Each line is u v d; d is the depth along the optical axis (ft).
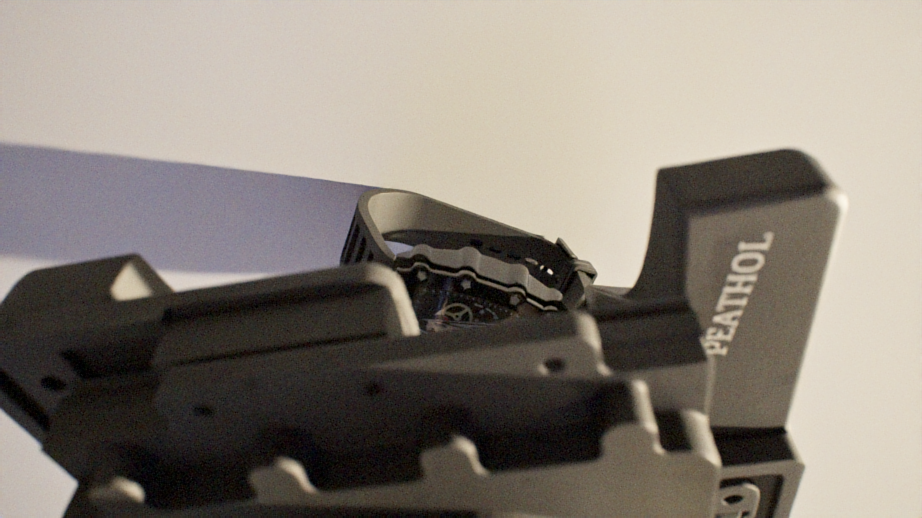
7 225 0.786
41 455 0.960
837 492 0.958
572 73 0.688
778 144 0.719
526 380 0.230
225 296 0.263
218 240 0.789
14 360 0.275
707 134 0.715
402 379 0.228
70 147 0.739
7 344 0.269
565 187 0.748
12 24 0.678
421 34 0.674
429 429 0.232
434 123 0.717
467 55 0.682
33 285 0.301
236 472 0.259
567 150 0.727
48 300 0.290
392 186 0.752
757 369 0.322
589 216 0.764
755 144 0.719
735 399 0.339
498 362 0.223
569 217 0.765
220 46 0.684
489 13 0.663
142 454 0.253
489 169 0.740
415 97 0.704
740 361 0.318
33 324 0.273
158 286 0.320
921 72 0.680
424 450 0.228
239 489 0.253
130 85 0.705
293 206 0.766
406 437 0.253
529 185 0.747
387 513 0.257
